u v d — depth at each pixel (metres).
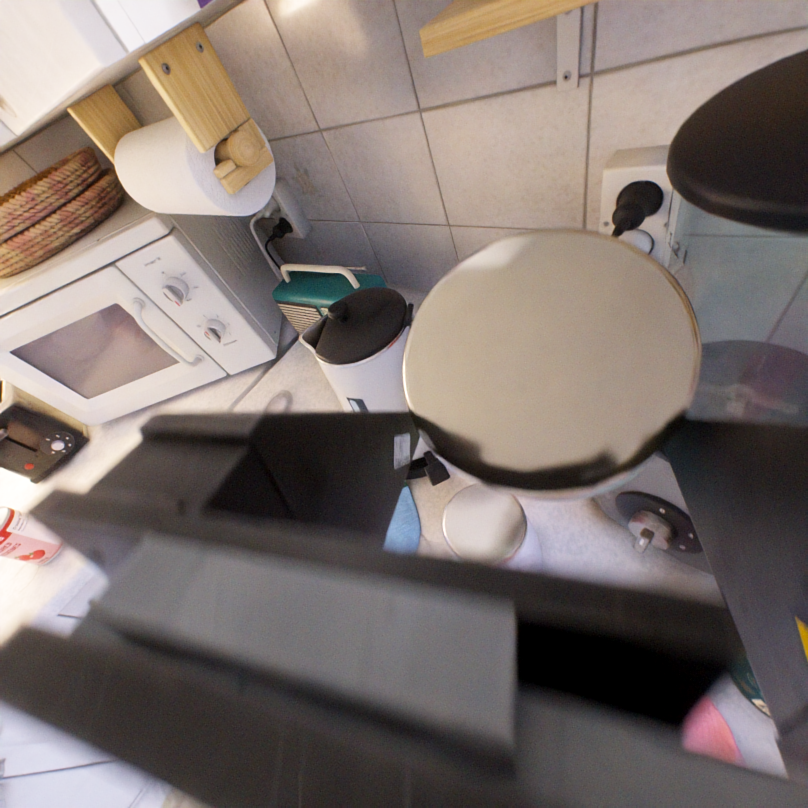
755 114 0.167
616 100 0.355
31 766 0.759
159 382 0.823
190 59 0.306
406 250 0.703
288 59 0.539
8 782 0.735
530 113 0.405
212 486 0.053
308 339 0.459
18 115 0.403
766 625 0.069
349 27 0.453
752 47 0.288
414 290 0.780
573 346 0.107
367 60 0.469
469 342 0.122
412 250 0.693
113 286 0.640
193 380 0.825
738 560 0.078
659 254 0.402
